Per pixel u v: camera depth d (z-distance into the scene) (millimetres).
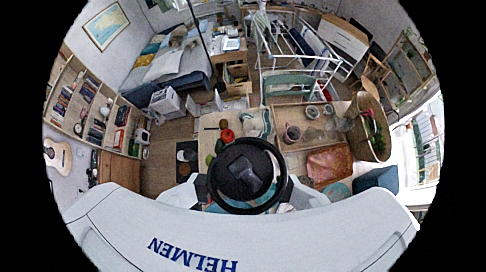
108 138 1012
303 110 699
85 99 560
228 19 1791
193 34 1646
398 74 652
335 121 642
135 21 1124
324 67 806
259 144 95
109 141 1026
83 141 490
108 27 581
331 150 601
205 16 1788
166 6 1246
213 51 1438
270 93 824
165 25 1787
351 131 548
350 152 537
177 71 1277
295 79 732
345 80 1650
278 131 668
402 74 630
